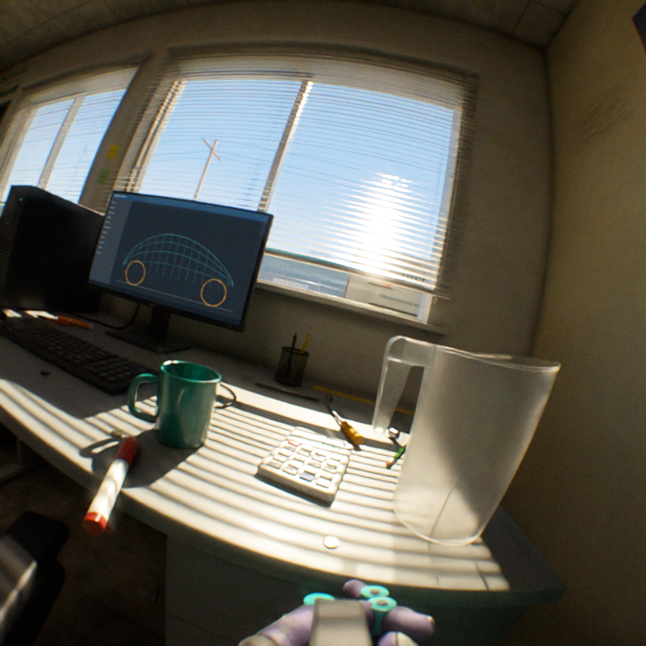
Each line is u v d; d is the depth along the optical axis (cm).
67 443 22.8
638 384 40.9
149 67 103.7
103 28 110.1
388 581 18.0
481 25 86.4
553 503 54.2
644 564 23.8
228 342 97.0
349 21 93.8
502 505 74.3
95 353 46.5
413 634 7.2
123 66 105.9
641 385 40.0
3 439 79.8
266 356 95.6
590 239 63.9
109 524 74.3
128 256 75.4
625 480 36.6
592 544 37.3
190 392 30.5
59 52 114.7
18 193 54.3
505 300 87.8
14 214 54.1
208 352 88.8
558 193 81.5
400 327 91.4
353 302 99.5
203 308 74.9
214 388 33.1
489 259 88.5
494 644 18.2
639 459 35.1
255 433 41.8
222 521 21.4
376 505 29.6
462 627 18.7
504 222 87.9
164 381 30.3
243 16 99.1
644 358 40.7
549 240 85.8
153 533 79.3
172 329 99.2
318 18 95.2
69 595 42.6
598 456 46.2
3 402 22.9
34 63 118.4
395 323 91.6
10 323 42.9
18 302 59.3
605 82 50.9
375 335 92.2
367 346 92.4
